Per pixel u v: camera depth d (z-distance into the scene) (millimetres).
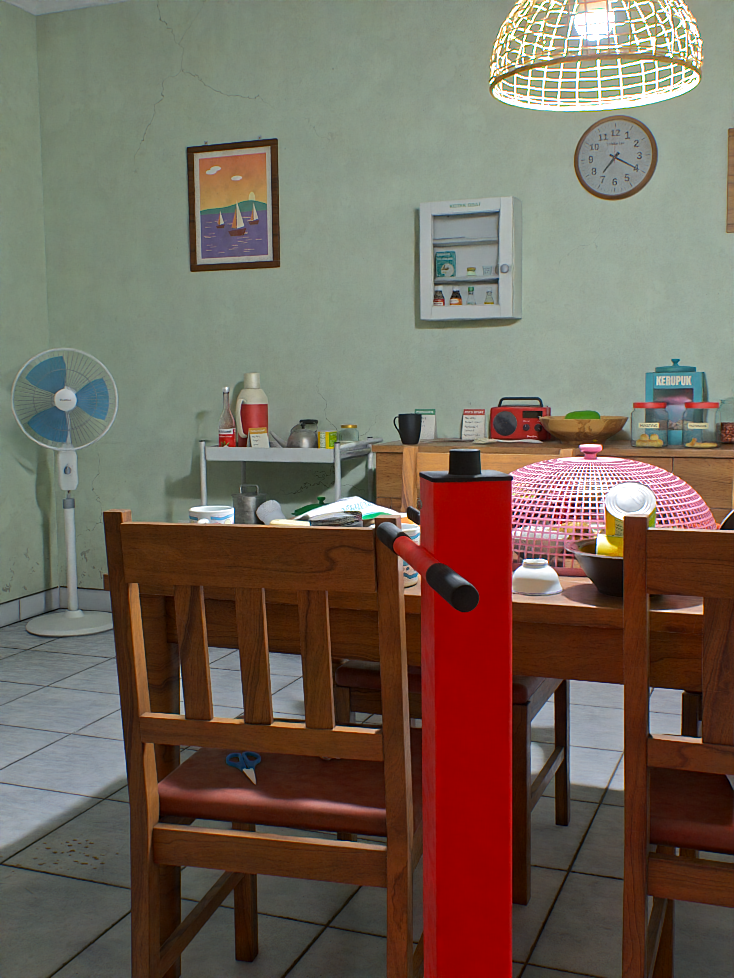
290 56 4459
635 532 1414
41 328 4977
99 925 2188
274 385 4630
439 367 4356
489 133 4192
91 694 3765
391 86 4316
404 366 4409
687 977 1975
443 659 911
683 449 3610
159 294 4791
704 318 3971
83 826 2668
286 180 4518
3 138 4711
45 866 2454
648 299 4037
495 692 921
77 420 5013
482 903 938
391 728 1490
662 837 1534
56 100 4887
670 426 3850
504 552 910
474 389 4312
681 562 1393
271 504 4354
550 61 1789
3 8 4690
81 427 5009
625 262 4054
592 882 2345
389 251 4385
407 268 4365
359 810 1588
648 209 4006
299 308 4553
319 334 4532
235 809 1630
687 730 2270
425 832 972
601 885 2330
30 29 4855
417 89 4278
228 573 1493
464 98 4214
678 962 2025
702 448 3635
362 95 4363
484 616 913
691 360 4002
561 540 1813
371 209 4396
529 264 4185
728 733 1427
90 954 2080
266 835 1600
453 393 4345
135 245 4811
